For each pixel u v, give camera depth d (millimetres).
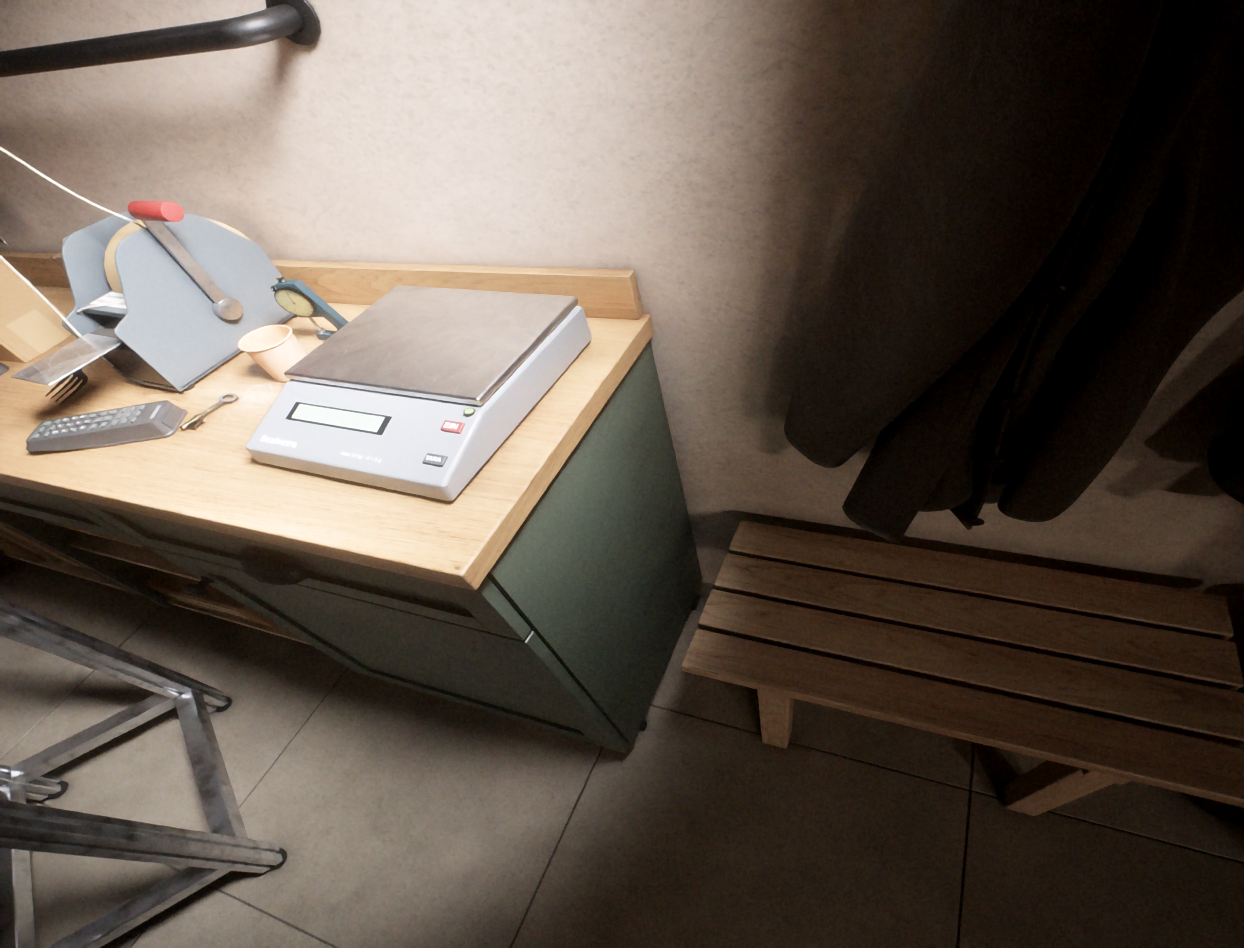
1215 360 613
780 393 833
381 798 1239
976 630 875
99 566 1404
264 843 1154
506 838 1153
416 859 1151
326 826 1217
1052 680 812
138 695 1497
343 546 577
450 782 1241
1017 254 395
